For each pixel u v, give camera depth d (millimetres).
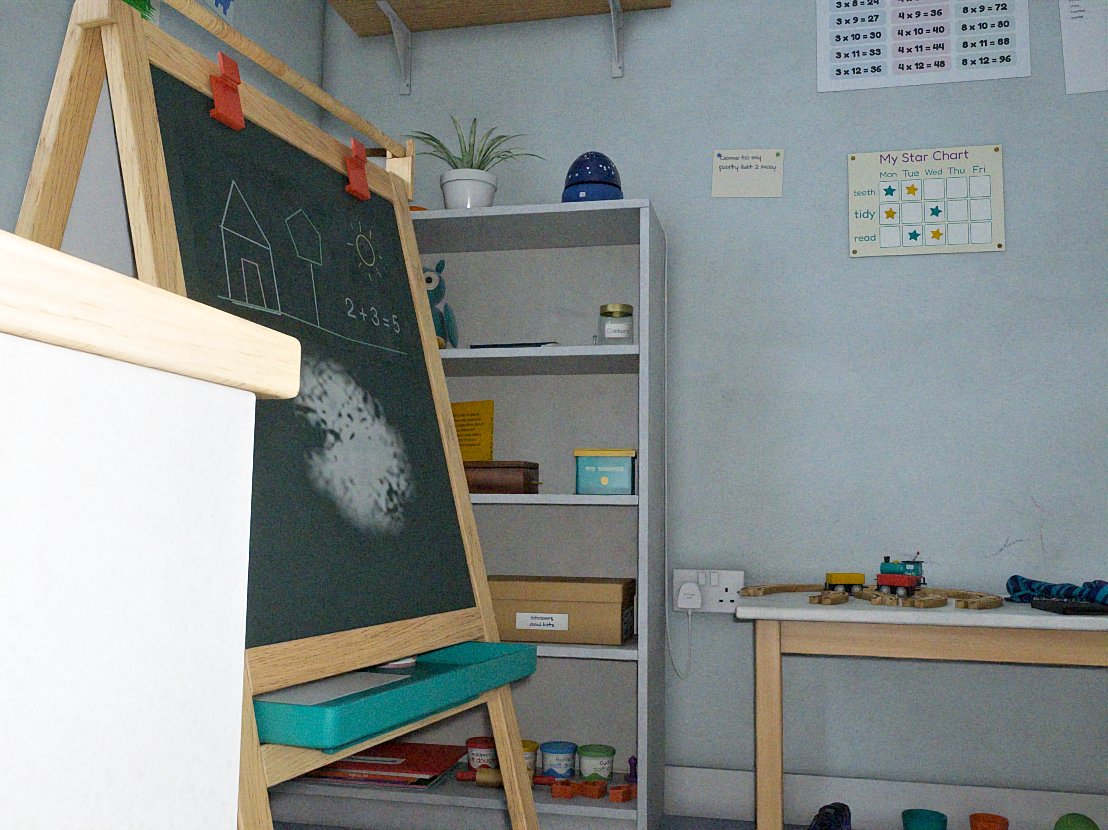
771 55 2201
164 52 1014
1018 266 2045
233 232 1047
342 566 1064
